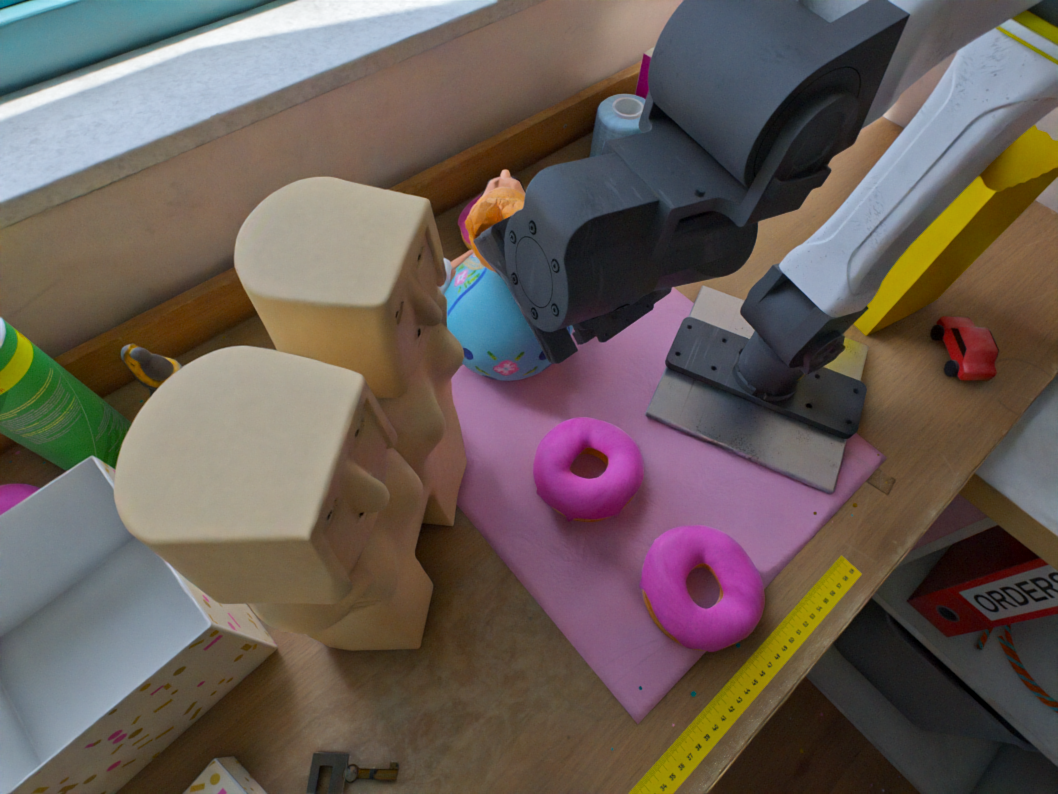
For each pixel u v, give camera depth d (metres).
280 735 0.441
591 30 0.735
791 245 0.715
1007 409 0.602
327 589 0.256
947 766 1.128
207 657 0.389
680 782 0.431
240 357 0.256
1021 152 0.538
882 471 0.563
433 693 0.457
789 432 0.572
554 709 0.454
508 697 0.457
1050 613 0.699
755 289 0.490
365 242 0.290
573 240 0.230
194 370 0.251
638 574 0.508
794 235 0.724
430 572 0.505
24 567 0.442
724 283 0.681
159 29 0.549
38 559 0.447
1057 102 0.341
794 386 0.577
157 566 0.500
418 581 0.437
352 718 0.447
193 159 0.520
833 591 0.504
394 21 0.578
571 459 0.525
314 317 0.282
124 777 0.413
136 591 0.489
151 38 0.549
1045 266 0.707
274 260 0.285
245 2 0.580
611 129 0.698
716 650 0.452
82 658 0.462
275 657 0.468
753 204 0.235
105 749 0.367
